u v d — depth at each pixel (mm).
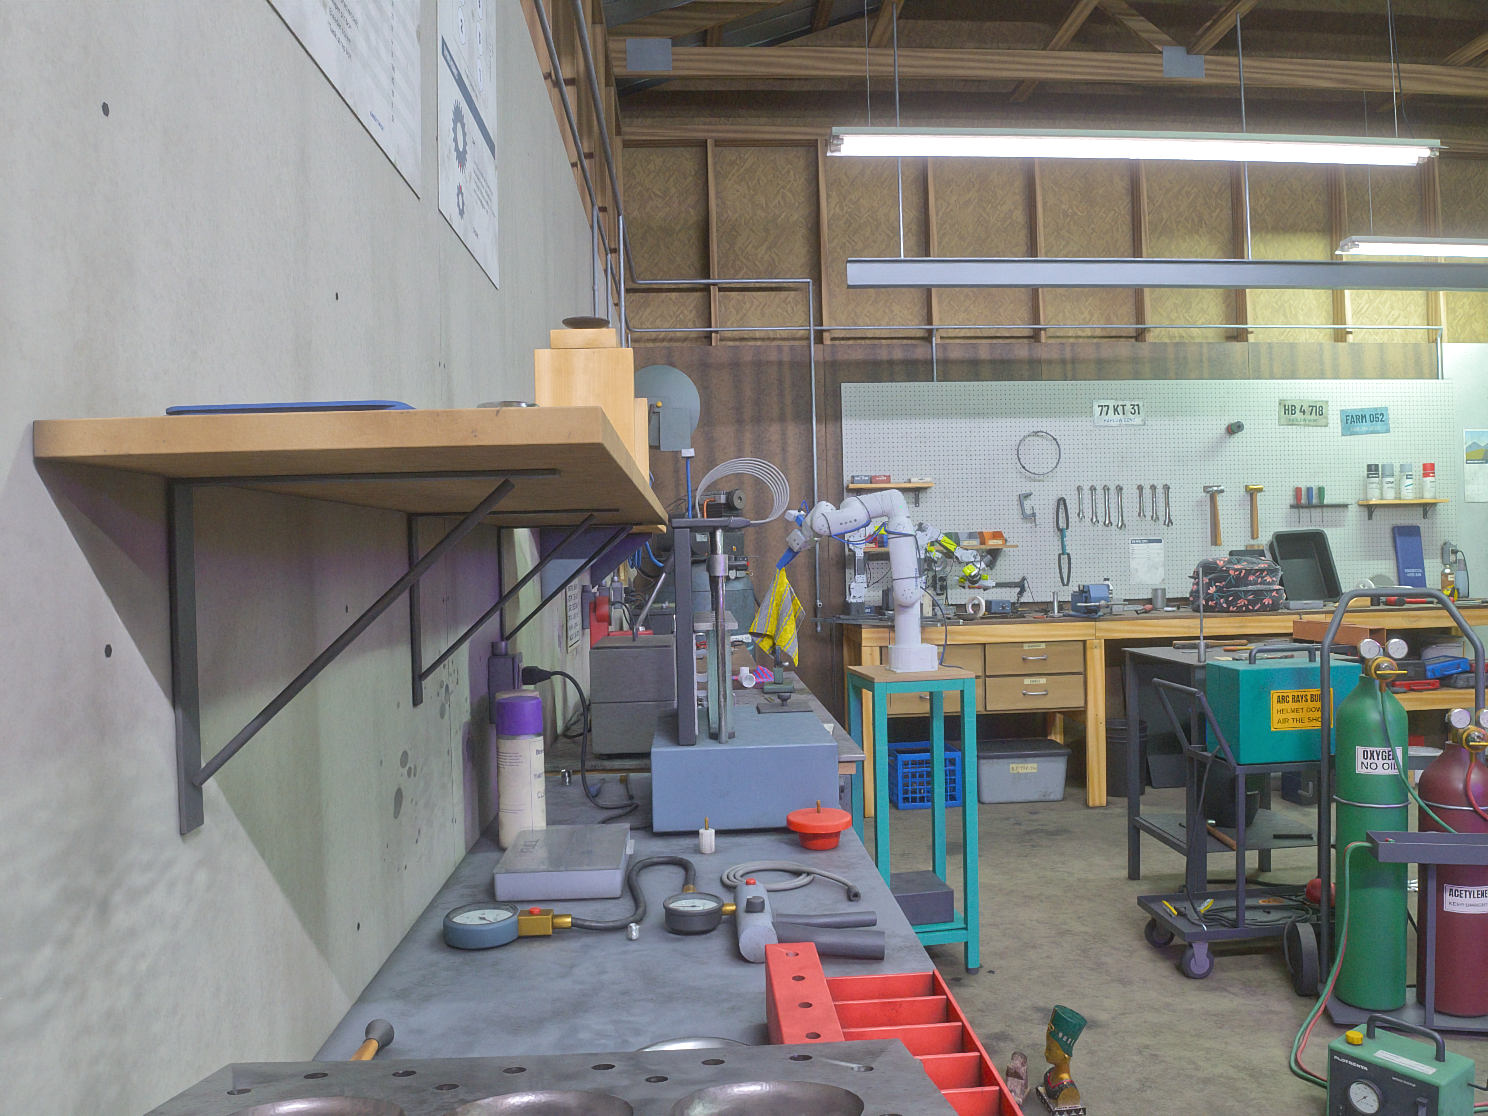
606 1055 585
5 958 465
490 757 1641
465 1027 896
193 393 674
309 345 890
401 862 1128
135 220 601
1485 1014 2621
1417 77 5287
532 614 1765
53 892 505
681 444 4489
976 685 5162
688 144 5774
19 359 491
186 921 642
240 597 741
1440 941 2658
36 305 504
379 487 768
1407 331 6060
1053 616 5212
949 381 5781
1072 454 5796
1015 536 5780
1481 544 5964
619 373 965
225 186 724
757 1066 553
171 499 634
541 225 2368
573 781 1897
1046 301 5935
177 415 520
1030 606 5813
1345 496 5888
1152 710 5706
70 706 528
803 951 876
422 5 1291
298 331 864
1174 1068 2538
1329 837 2890
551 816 1641
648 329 5636
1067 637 5166
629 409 966
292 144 853
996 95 5909
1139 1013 2856
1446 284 4849
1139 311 5913
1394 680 5374
